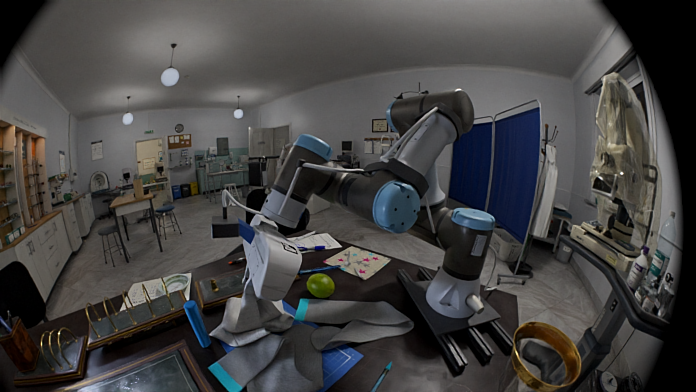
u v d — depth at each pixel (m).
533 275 1.663
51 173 1.694
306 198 0.324
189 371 0.264
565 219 1.877
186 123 5.752
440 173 3.753
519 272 1.747
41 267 0.902
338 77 4.390
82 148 3.303
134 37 1.329
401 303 0.468
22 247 0.597
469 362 0.282
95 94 2.216
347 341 0.357
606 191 0.340
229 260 0.668
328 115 5.153
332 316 0.432
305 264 0.655
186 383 0.235
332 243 0.805
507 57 1.852
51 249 1.211
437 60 2.805
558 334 0.108
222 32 2.013
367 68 3.726
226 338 0.341
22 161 0.720
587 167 1.410
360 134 4.715
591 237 0.494
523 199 1.524
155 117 4.889
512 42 1.427
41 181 1.245
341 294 0.511
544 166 1.307
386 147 4.384
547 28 0.755
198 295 0.467
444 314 0.378
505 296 0.437
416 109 0.319
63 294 1.123
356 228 3.230
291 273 0.273
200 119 6.074
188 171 6.296
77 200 2.340
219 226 0.286
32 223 0.944
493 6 0.958
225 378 0.271
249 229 0.316
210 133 6.511
